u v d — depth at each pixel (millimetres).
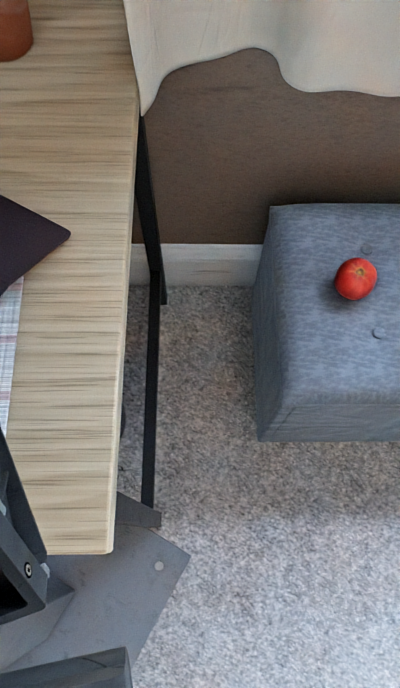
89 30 549
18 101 509
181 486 1095
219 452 1124
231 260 1166
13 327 415
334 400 745
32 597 252
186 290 1273
